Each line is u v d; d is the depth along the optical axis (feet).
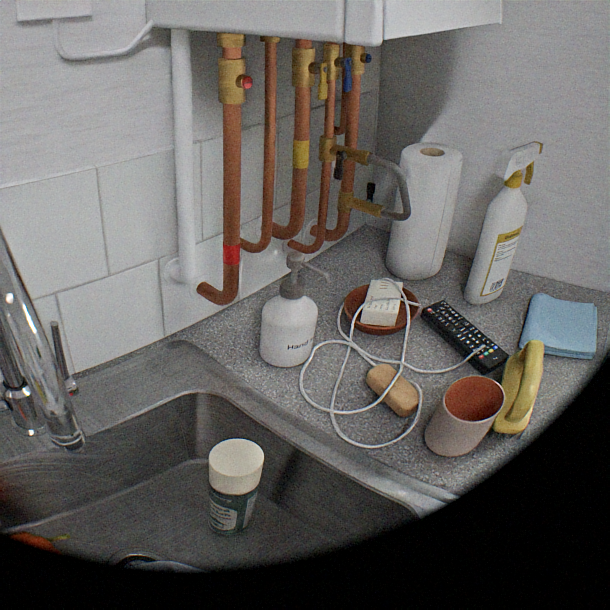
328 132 2.155
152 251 1.861
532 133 2.063
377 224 2.997
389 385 1.340
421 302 2.009
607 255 1.572
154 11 1.691
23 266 1.499
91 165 1.684
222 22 1.403
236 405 1.480
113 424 1.360
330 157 2.152
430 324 1.780
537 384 0.941
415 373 1.492
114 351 1.779
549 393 1.040
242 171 2.142
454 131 2.496
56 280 1.587
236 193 1.774
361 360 1.663
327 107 2.144
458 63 2.447
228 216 1.789
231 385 1.598
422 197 2.167
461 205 2.459
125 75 1.741
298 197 2.052
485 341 1.493
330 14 1.087
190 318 2.044
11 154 1.484
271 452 1.308
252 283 2.298
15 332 0.682
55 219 1.573
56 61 1.563
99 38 1.659
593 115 1.732
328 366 1.663
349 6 1.040
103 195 1.693
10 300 0.707
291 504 1.189
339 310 2.062
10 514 1.015
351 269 2.455
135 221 1.794
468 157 2.420
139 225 1.808
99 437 1.314
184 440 1.573
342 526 0.961
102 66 1.677
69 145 1.621
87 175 1.644
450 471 0.878
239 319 2.089
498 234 1.782
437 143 2.411
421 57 2.654
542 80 2.001
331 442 1.193
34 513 1.084
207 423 1.581
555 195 1.924
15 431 1.233
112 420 1.377
